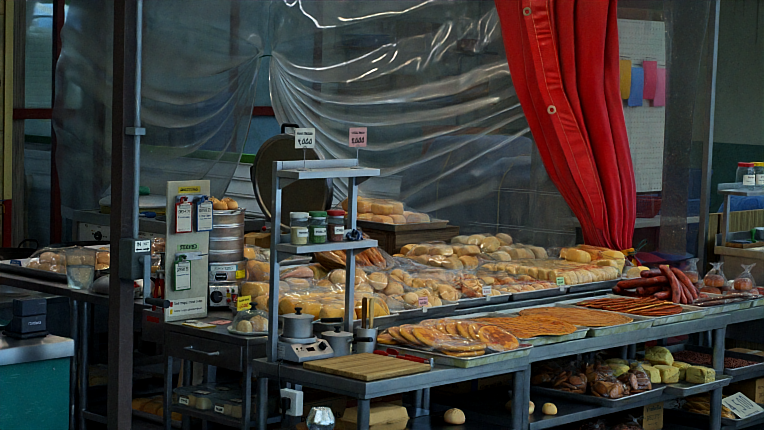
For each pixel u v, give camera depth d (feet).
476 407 21.746
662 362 23.964
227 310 21.882
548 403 21.458
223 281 22.022
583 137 27.794
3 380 15.025
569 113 27.897
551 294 24.201
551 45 28.164
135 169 14.962
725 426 24.639
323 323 20.283
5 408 15.068
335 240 19.628
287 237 19.408
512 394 20.542
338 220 28.425
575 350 21.402
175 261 20.644
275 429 19.839
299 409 18.978
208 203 20.928
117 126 15.012
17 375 15.132
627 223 27.587
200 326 20.414
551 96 28.059
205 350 20.257
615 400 21.896
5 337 15.495
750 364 25.320
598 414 21.980
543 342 20.940
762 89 42.545
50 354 15.302
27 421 15.259
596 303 23.708
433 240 28.312
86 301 23.028
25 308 15.405
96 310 26.921
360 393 18.427
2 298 25.929
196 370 23.037
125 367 15.226
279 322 20.860
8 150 36.099
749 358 25.763
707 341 27.037
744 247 26.944
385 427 18.880
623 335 22.172
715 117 43.512
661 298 24.496
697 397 25.451
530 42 28.342
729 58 43.148
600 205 27.629
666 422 24.717
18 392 15.157
